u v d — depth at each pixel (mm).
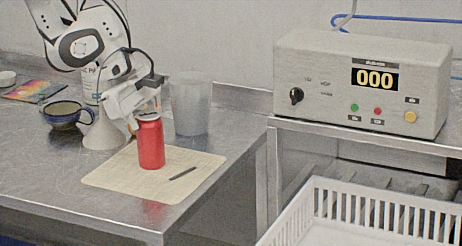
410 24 2306
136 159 2279
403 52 1769
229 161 2254
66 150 2349
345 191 2014
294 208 1939
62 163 2278
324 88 1834
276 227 1850
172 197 2085
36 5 2152
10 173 2235
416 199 1938
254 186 2735
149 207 2048
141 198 2089
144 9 2673
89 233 3138
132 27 2719
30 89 2761
